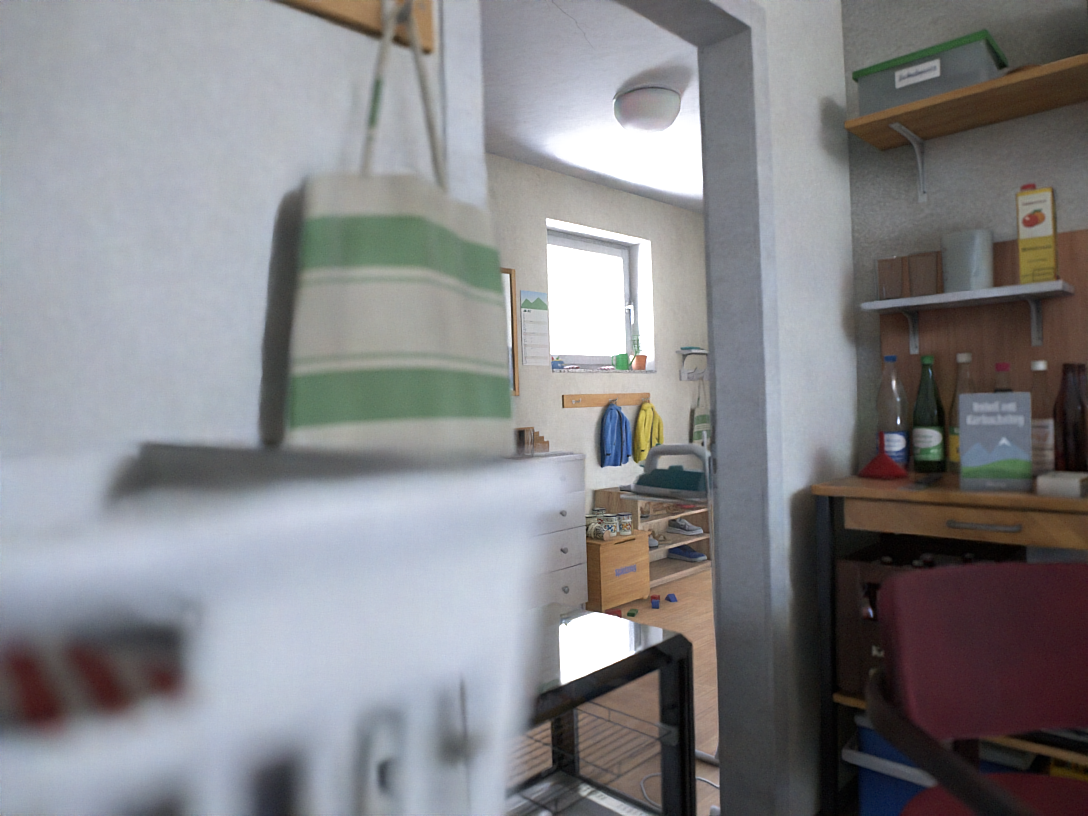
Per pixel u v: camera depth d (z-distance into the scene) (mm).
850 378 1999
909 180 1911
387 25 913
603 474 4553
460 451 963
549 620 1801
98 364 716
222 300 804
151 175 753
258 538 182
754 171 1646
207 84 795
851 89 2011
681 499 1909
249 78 828
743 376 1683
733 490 1710
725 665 1737
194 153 784
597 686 1436
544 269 4217
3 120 661
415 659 231
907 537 1894
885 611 1119
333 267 838
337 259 847
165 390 760
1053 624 1209
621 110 3209
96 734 168
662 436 4847
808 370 1816
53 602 159
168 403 762
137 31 744
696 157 4115
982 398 1479
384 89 957
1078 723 1175
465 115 1043
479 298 1006
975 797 843
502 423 1022
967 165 1810
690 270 5274
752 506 1676
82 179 707
